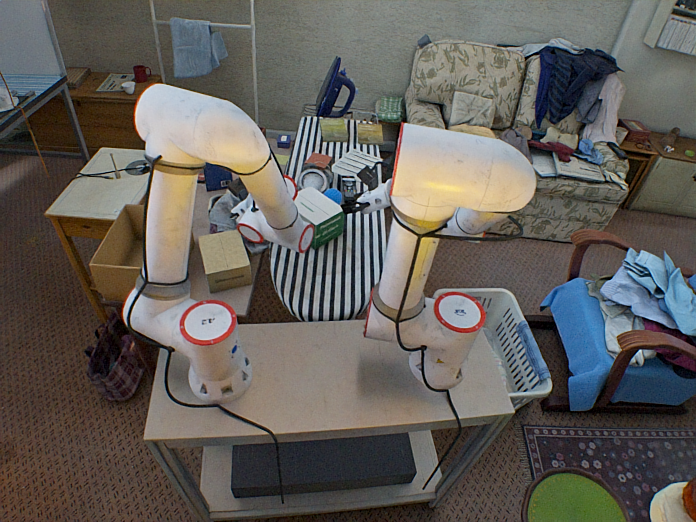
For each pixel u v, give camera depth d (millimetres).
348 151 1847
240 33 2838
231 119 731
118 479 1532
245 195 1314
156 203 814
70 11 2723
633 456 1759
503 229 2728
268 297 2244
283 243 1108
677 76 2787
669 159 2817
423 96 2677
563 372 2062
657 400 1828
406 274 825
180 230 850
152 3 2505
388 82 3046
